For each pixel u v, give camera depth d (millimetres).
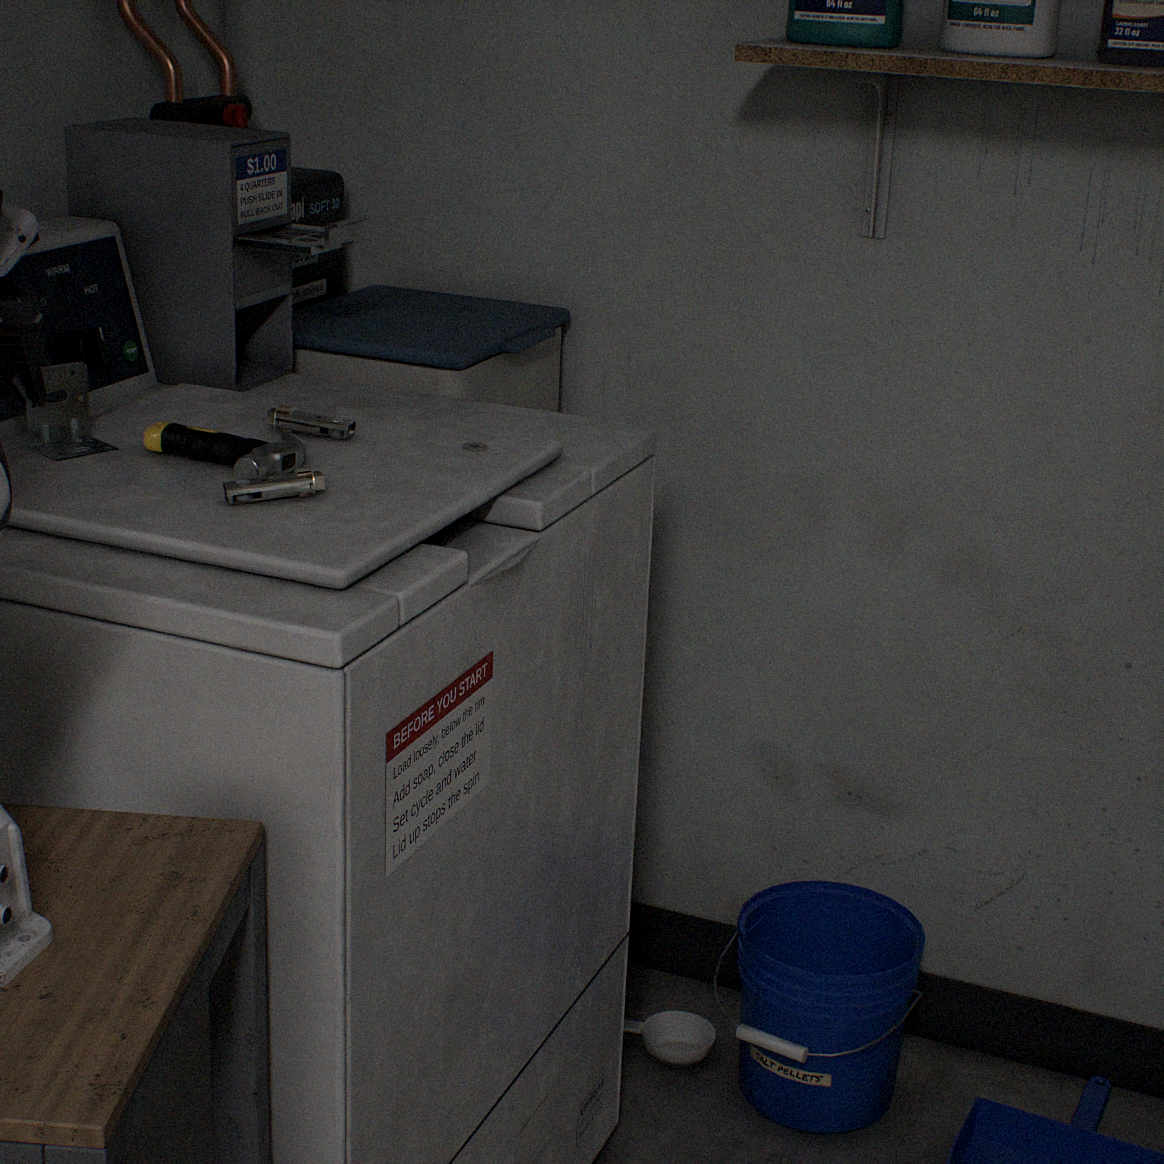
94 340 1908
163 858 1367
